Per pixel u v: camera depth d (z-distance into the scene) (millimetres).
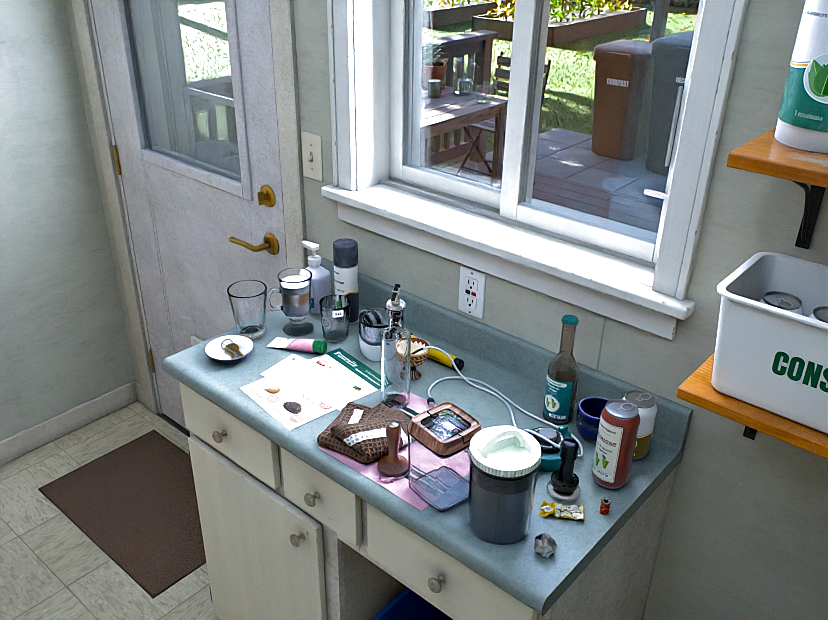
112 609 2227
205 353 1706
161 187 2440
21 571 2346
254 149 2053
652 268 1477
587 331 1540
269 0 1787
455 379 1673
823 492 1331
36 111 2471
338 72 1722
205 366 1704
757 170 999
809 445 1084
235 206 2206
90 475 2723
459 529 1278
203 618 2203
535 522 1295
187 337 2689
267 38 1865
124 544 2439
